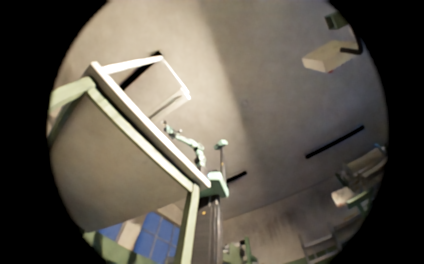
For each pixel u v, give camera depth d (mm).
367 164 1806
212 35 2329
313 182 4058
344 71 2545
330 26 627
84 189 987
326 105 2903
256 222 4292
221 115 3042
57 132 701
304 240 3205
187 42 2381
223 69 2600
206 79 2688
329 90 2745
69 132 735
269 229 3914
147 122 722
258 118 3070
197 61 2535
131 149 786
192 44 2398
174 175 778
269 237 3746
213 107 2956
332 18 559
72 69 2522
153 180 904
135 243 2920
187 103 2918
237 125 3155
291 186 4125
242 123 3131
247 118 3072
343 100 2836
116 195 998
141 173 876
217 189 1197
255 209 4646
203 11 2149
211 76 2661
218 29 2283
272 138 3313
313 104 2900
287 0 2029
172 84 2734
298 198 4103
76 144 776
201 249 891
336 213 3207
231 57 2499
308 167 3759
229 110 2986
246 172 3724
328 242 2844
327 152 3514
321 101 2863
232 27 2266
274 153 3525
